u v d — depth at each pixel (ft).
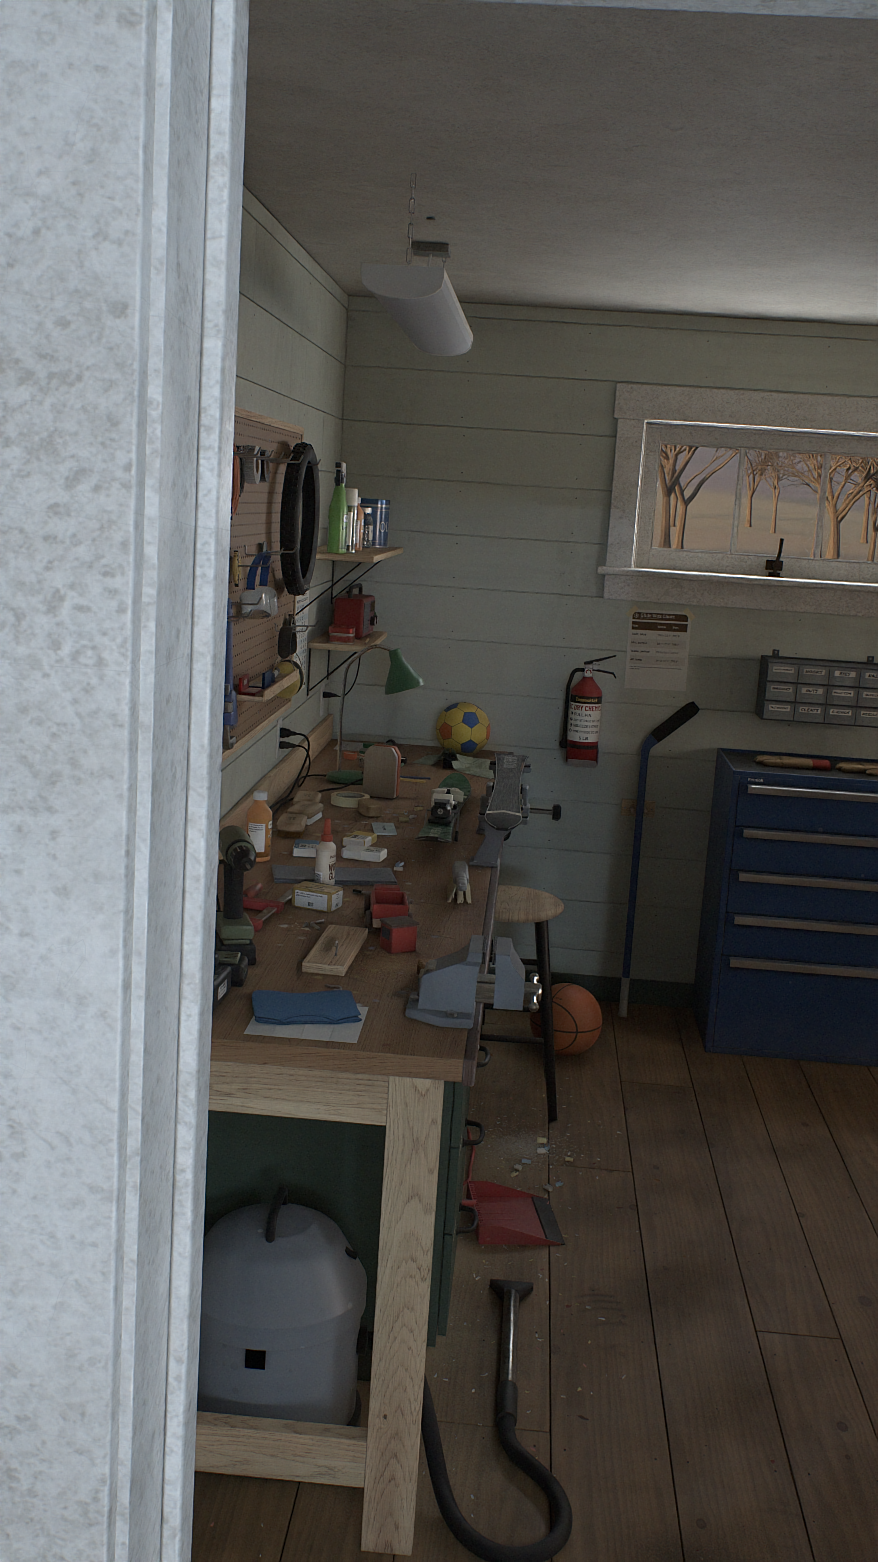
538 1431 9.641
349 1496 8.886
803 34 6.795
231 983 8.761
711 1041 16.541
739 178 9.763
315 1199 9.834
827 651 17.201
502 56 7.422
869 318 16.004
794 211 10.697
